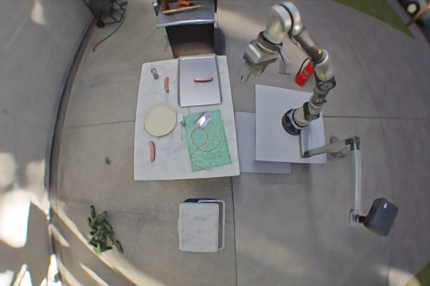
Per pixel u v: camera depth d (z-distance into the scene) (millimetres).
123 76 1729
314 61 372
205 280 1242
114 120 1597
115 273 1210
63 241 1244
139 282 1204
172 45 1422
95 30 1966
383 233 238
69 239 1259
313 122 956
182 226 1068
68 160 1477
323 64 361
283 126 930
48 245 1136
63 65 1598
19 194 938
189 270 1266
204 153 847
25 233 891
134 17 2007
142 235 1336
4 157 821
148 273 1238
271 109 967
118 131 1570
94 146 1525
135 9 2065
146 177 815
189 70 967
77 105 1639
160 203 1418
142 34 1900
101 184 1435
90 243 1218
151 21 1969
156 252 1300
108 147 1527
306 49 334
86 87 1699
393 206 253
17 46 843
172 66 976
